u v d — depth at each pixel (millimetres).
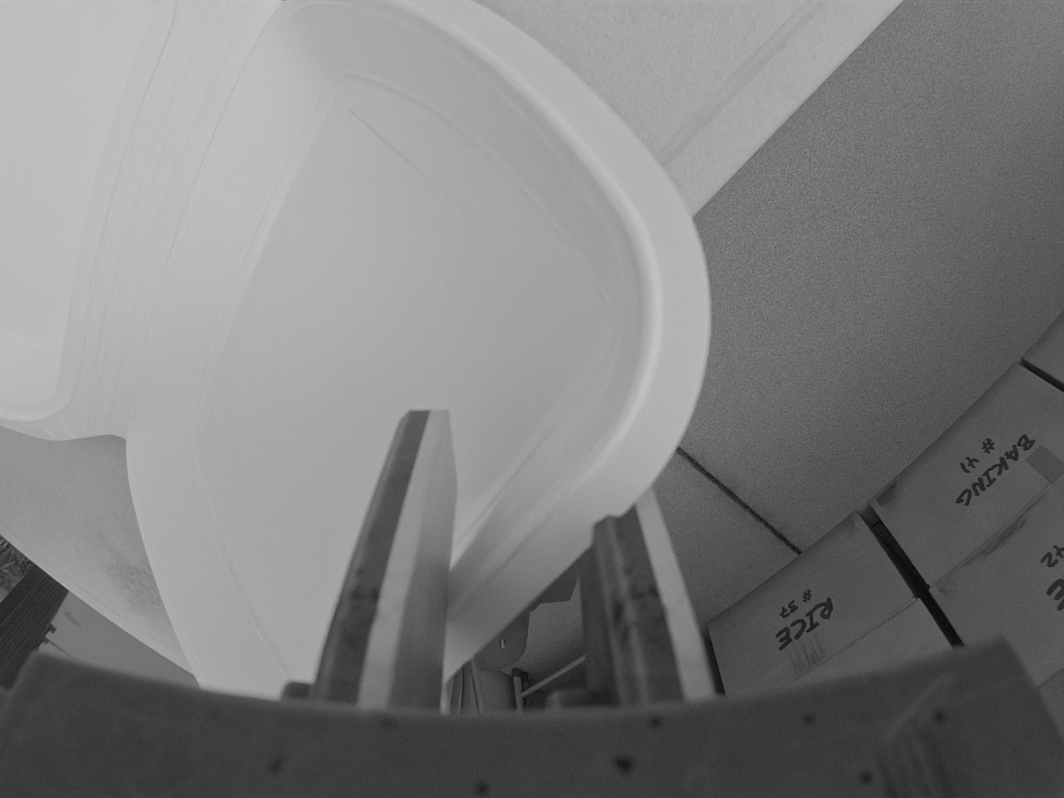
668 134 159
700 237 887
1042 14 632
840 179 826
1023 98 716
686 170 164
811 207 853
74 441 219
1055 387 885
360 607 53
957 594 815
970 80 718
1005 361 972
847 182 828
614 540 64
